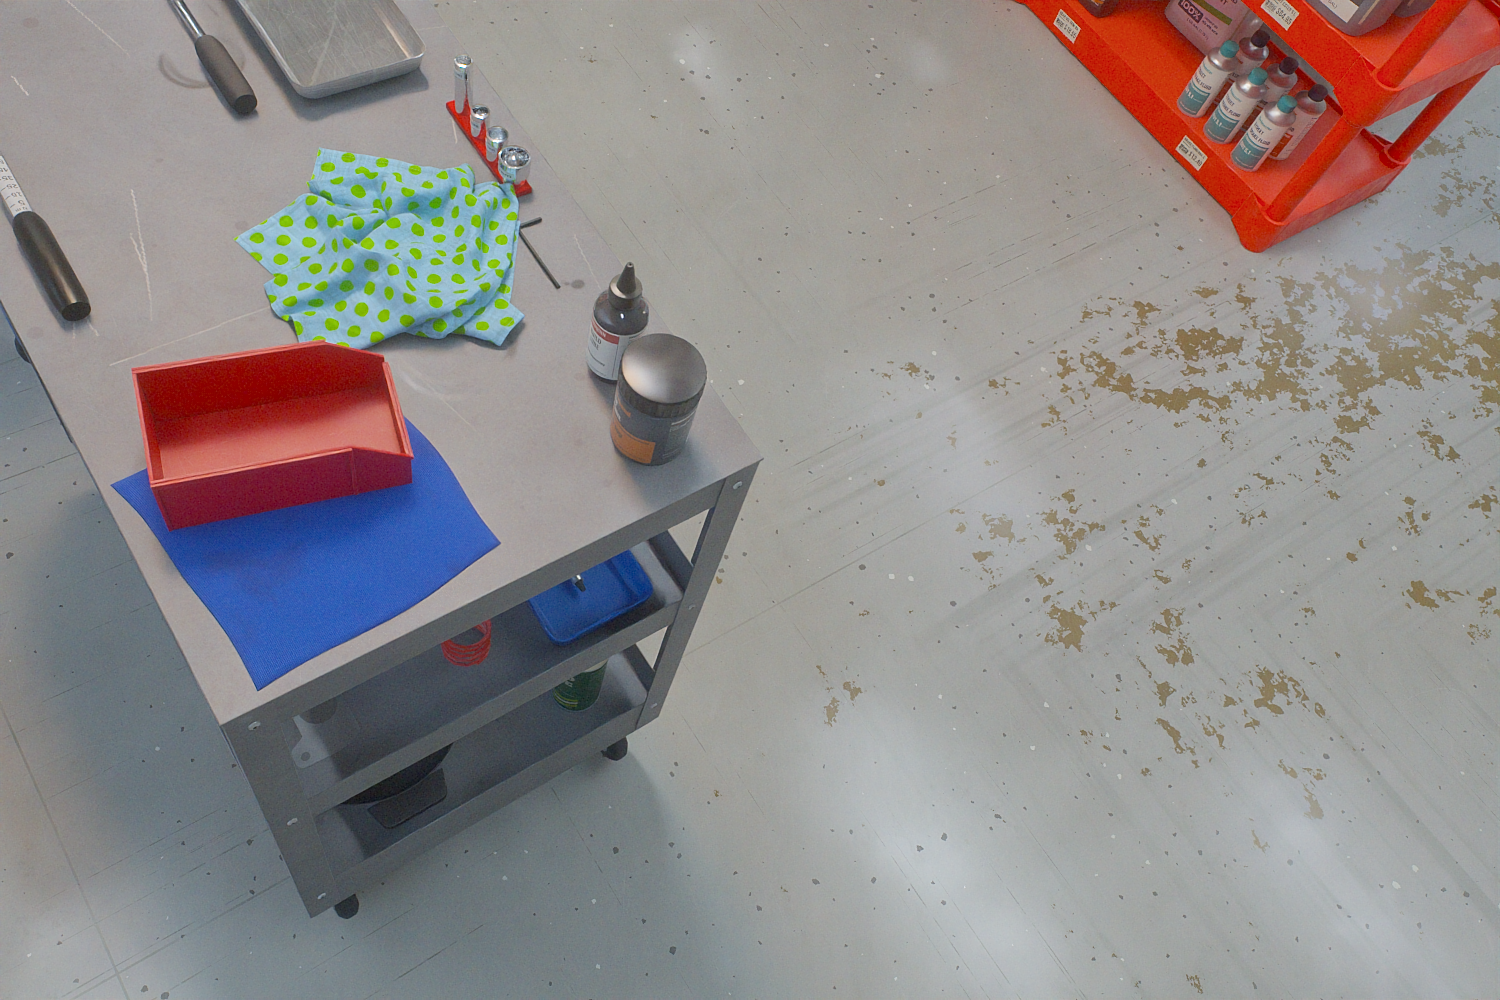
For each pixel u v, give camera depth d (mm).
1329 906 1973
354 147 1246
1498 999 1952
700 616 2013
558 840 1797
